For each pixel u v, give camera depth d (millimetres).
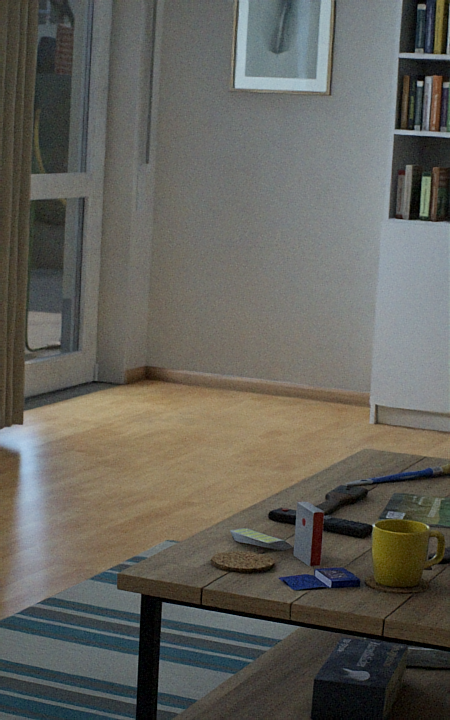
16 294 5296
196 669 3205
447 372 5768
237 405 6191
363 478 3084
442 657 2837
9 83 5084
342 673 2557
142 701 2450
